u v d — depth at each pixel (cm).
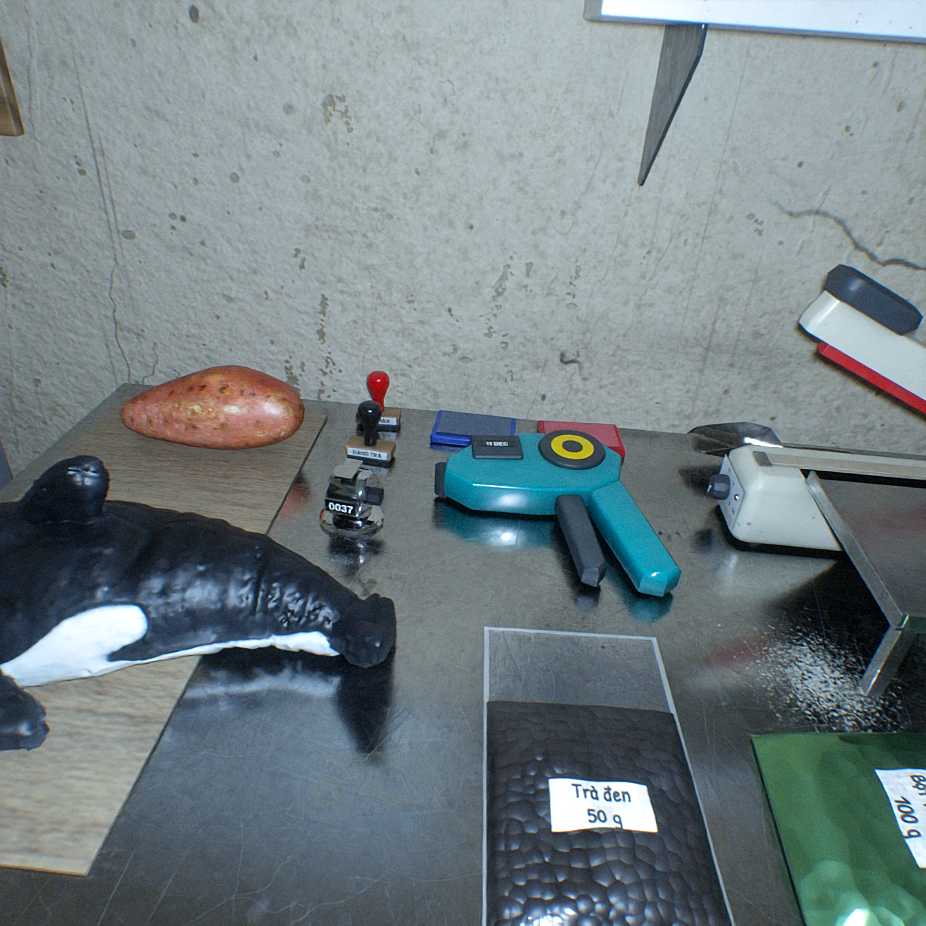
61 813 40.6
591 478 68.1
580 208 74.4
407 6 66.0
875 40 64.6
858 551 53.3
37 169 76.8
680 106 68.6
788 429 86.3
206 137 73.6
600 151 71.4
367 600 53.3
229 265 80.8
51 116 73.7
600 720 47.6
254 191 76.2
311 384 88.2
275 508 66.8
